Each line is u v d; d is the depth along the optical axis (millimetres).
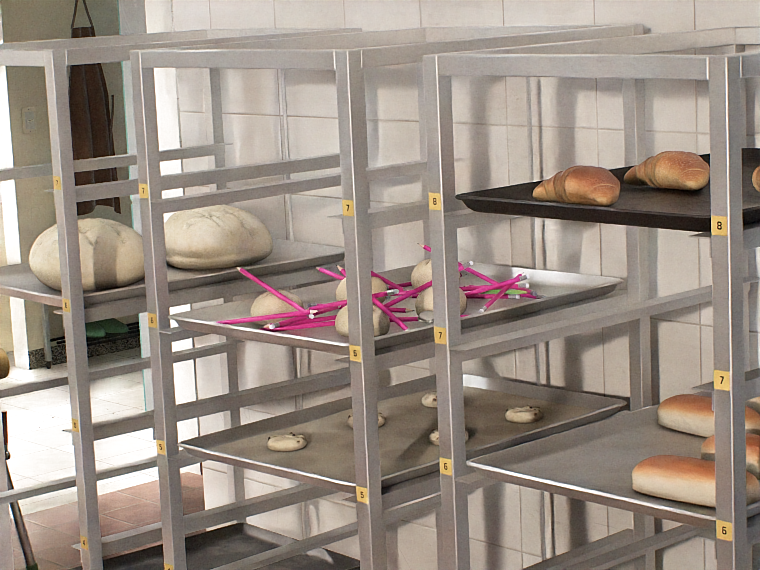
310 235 3618
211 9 3739
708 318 2938
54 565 5826
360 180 2478
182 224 3357
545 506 3260
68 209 2962
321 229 3591
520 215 2282
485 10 3192
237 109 3726
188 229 3339
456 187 3306
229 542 3718
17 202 8643
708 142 2888
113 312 3064
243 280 3238
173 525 2873
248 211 3449
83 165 3474
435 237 2359
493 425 2939
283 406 3757
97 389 8288
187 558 3629
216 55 2628
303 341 2610
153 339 2831
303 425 2995
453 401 2387
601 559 2592
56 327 8849
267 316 2768
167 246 3379
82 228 3217
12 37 8546
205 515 3226
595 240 3086
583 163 3081
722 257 2035
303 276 3309
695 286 2948
